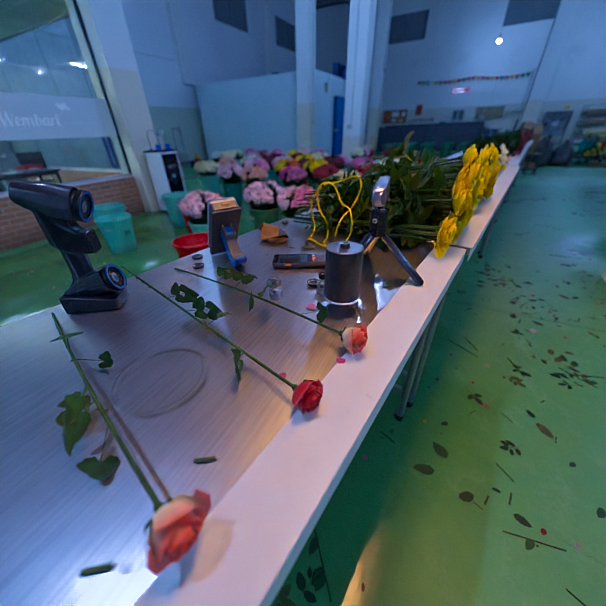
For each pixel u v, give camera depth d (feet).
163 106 33.877
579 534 2.995
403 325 1.742
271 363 1.506
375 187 1.785
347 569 2.820
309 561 2.882
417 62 51.560
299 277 2.370
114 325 1.859
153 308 2.025
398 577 2.757
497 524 3.093
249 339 1.686
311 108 29.245
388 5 37.626
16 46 22.172
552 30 32.071
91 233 1.823
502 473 3.540
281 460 1.055
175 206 12.698
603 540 2.945
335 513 3.233
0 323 6.844
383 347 1.575
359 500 3.337
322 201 3.448
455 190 2.478
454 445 3.869
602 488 3.359
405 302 1.968
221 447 1.113
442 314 6.539
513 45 45.122
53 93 24.759
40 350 1.664
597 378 4.779
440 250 2.521
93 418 1.248
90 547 0.856
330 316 1.863
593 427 4.025
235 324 1.822
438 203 2.746
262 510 0.918
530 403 4.402
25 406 1.317
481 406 4.385
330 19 54.462
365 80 23.713
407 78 53.341
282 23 49.854
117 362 1.553
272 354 1.566
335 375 1.409
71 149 26.827
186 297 1.902
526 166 22.464
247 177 15.145
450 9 46.432
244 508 0.925
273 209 10.459
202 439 1.145
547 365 5.070
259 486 0.980
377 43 40.069
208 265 2.650
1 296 8.034
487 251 9.635
